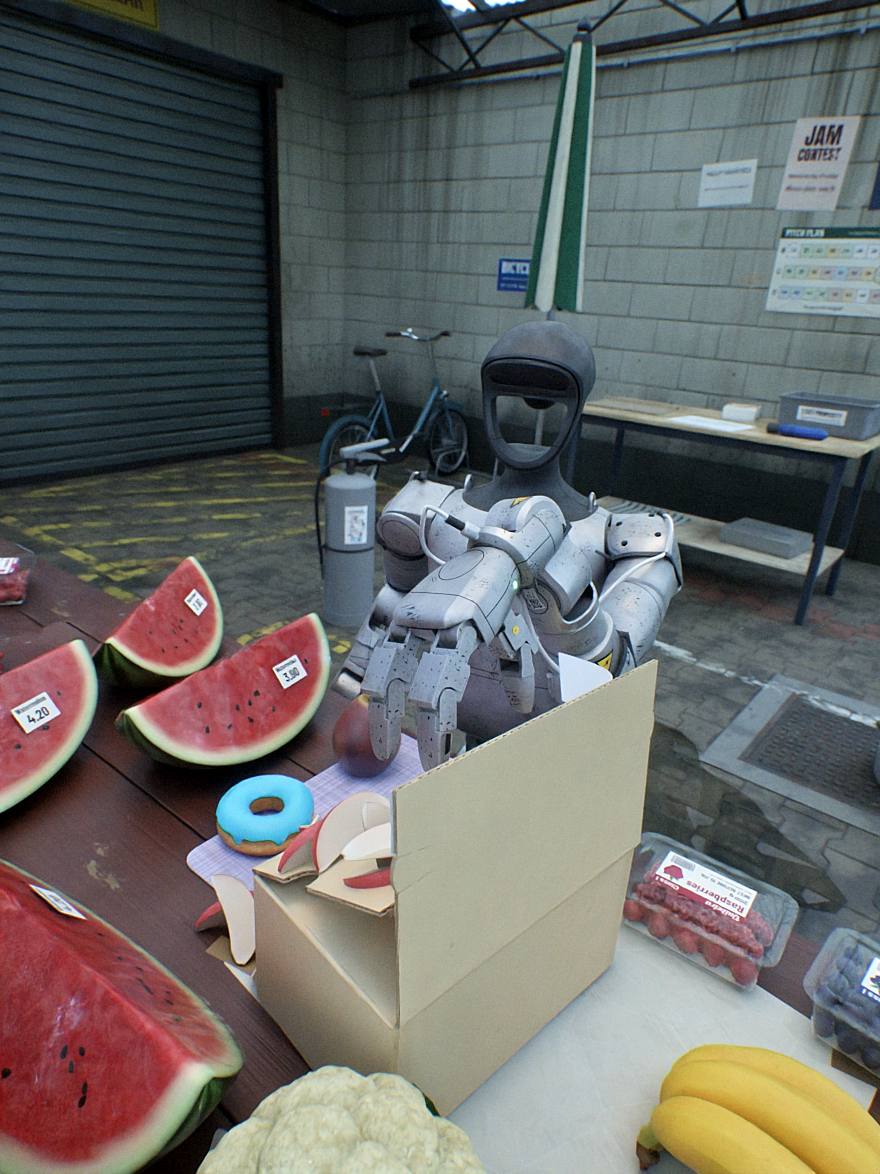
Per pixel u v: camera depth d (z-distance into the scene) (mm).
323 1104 392
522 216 5131
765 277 4291
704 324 4562
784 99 4033
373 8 5303
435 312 5782
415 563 966
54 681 824
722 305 4470
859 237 3966
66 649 853
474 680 898
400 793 382
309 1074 416
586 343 788
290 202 5687
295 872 508
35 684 807
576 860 520
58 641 1101
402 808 386
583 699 479
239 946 613
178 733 766
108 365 5023
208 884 686
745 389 4505
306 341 6157
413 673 554
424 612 527
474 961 463
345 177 6005
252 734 829
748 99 4136
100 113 4598
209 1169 371
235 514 4504
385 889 445
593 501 850
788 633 3354
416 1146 371
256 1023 564
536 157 4967
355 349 4779
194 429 5668
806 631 3386
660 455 4937
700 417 3741
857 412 3313
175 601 1032
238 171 5354
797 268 4175
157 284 5148
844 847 2061
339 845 509
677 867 663
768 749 2481
